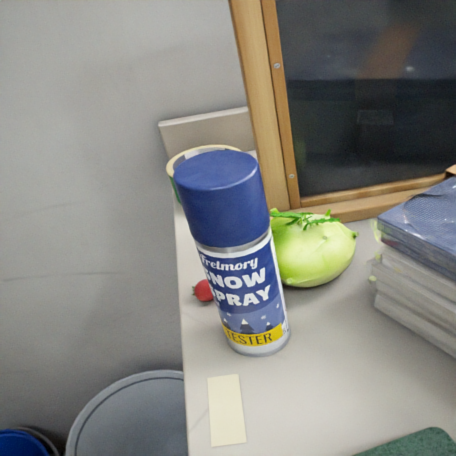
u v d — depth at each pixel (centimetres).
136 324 96.9
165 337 100.7
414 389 36.7
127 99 65.0
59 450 128.8
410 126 50.8
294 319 43.8
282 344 41.2
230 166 30.7
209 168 30.9
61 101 64.3
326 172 53.7
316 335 42.0
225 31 60.4
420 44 45.0
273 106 45.2
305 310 44.5
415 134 51.6
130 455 110.6
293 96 47.2
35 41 58.9
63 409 115.4
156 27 59.2
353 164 53.4
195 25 59.5
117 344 100.7
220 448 35.2
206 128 67.0
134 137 69.0
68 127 66.9
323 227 44.4
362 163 53.4
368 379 37.9
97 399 98.7
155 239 82.3
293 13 42.0
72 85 63.0
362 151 52.3
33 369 103.5
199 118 66.0
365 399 36.6
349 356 39.9
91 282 87.7
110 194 75.1
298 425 35.7
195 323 45.2
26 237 79.2
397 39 44.4
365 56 45.2
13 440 109.4
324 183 54.7
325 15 42.4
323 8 41.9
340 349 40.5
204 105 66.8
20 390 108.3
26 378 105.5
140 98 65.1
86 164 71.1
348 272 47.6
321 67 45.5
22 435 107.8
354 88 47.3
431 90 48.3
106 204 76.3
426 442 30.4
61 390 109.9
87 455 95.5
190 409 38.1
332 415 36.0
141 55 61.3
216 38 60.8
